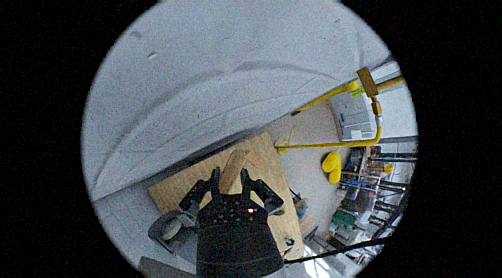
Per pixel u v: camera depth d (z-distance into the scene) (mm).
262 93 105
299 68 61
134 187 151
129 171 60
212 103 78
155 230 84
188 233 166
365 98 726
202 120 104
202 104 70
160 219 148
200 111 80
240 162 159
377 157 2407
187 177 310
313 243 1605
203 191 117
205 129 147
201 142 238
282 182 415
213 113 102
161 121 51
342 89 467
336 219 1941
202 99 63
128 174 63
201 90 51
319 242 1467
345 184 1980
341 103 1550
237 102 103
